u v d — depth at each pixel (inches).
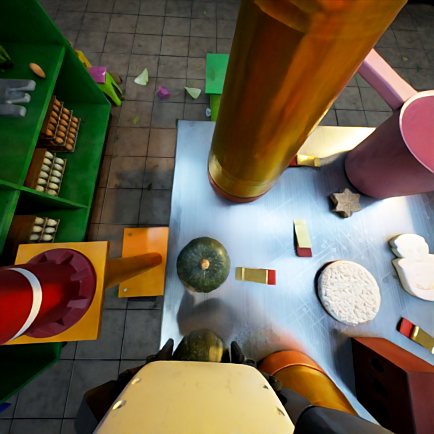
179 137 9.27
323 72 2.54
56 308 10.75
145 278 35.30
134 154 43.01
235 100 3.61
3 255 27.49
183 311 7.17
